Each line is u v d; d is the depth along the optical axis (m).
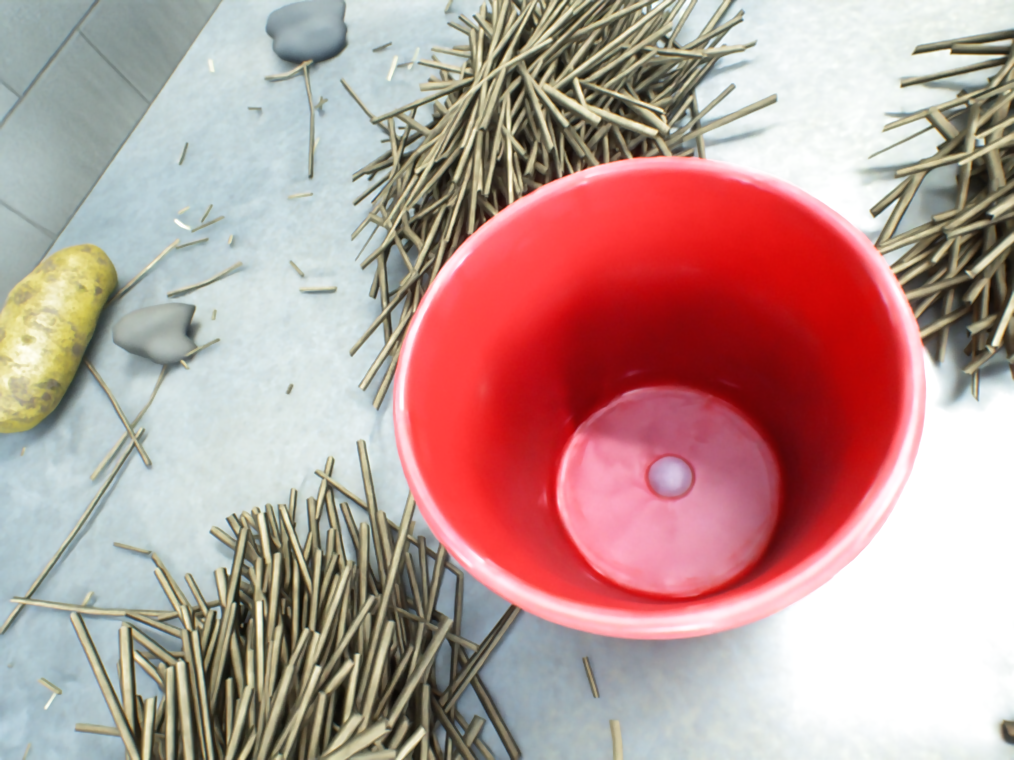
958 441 0.199
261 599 0.208
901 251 0.230
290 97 0.388
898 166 0.244
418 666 0.194
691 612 0.112
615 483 0.217
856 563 0.193
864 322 0.135
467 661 0.212
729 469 0.207
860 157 0.251
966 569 0.184
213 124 0.401
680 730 0.189
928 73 0.257
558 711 0.201
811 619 0.190
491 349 0.182
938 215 0.210
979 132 0.198
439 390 0.163
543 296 0.185
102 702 0.252
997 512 0.188
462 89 0.290
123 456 0.297
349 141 0.353
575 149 0.251
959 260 0.209
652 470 0.213
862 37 0.275
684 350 0.210
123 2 1.892
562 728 0.198
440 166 0.255
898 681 0.178
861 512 0.111
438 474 0.147
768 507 0.200
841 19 0.282
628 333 0.207
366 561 0.216
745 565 0.195
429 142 0.259
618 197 0.165
